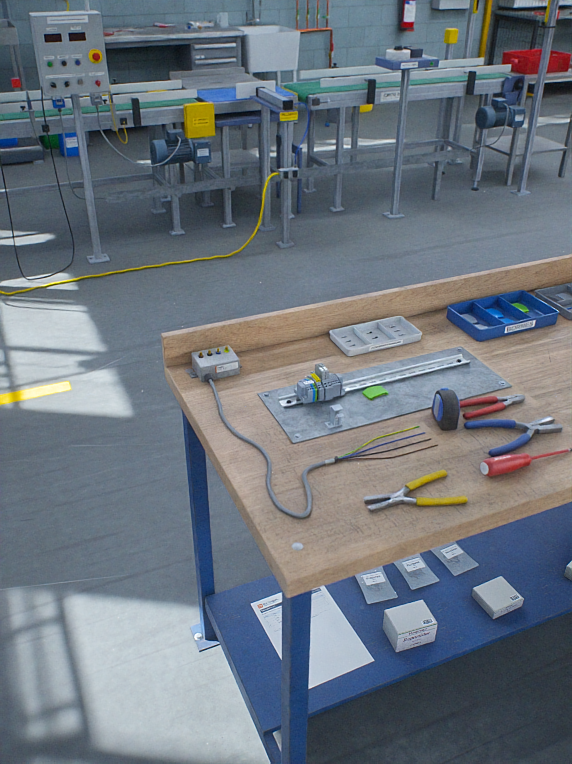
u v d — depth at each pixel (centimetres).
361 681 176.6
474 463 135.1
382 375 160.0
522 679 198.5
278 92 478.4
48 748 181.6
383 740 183.6
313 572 112.5
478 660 203.6
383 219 505.2
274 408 149.7
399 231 485.7
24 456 280.7
